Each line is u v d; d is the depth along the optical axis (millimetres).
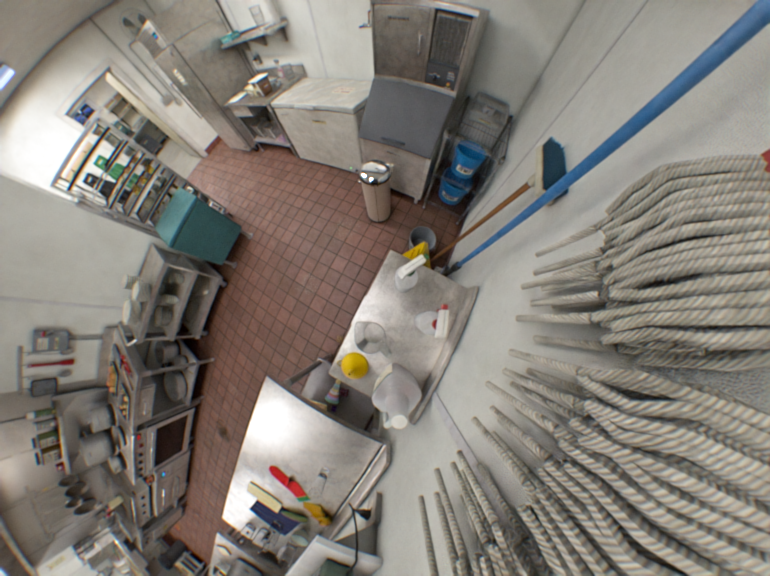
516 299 396
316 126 1304
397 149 1154
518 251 472
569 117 309
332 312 1593
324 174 1892
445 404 469
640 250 76
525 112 763
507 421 176
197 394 1375
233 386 1427
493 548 61
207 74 775
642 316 65
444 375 590
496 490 144
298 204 1814
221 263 1457
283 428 620
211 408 1353
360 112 1113
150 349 1035
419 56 622
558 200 331
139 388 599
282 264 1681
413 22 443
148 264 846
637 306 71
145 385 668
